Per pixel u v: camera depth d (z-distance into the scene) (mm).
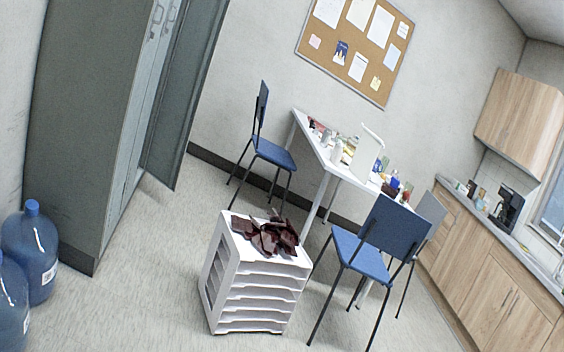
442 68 3278
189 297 1709
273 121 3208
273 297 1704
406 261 1778
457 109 3441
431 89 3330
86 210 1339
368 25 3045
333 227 2132
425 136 3479
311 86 3159
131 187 1888
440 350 2491
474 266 2794
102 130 1254
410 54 3191
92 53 1162
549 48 2942
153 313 1492
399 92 3293
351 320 2284
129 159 1590
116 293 1456
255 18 2911
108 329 1278
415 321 2710
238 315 1662
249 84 3076
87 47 1152
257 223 1764
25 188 1265
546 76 2938
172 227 2122
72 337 1142
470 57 3283
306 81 3139
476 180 3697
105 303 1373
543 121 2609
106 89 1211
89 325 1235
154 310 1509
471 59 3291
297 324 1977
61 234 1353
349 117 3299
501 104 3208
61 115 1207
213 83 3027
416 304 2996
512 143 2951
